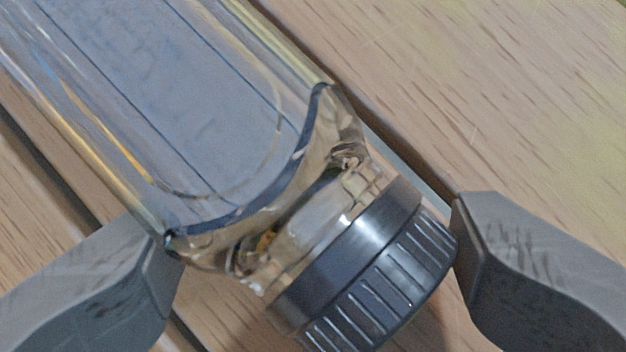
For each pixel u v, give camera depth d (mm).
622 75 119
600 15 121
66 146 129
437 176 120
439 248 80
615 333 60
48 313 69
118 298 76
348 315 75
